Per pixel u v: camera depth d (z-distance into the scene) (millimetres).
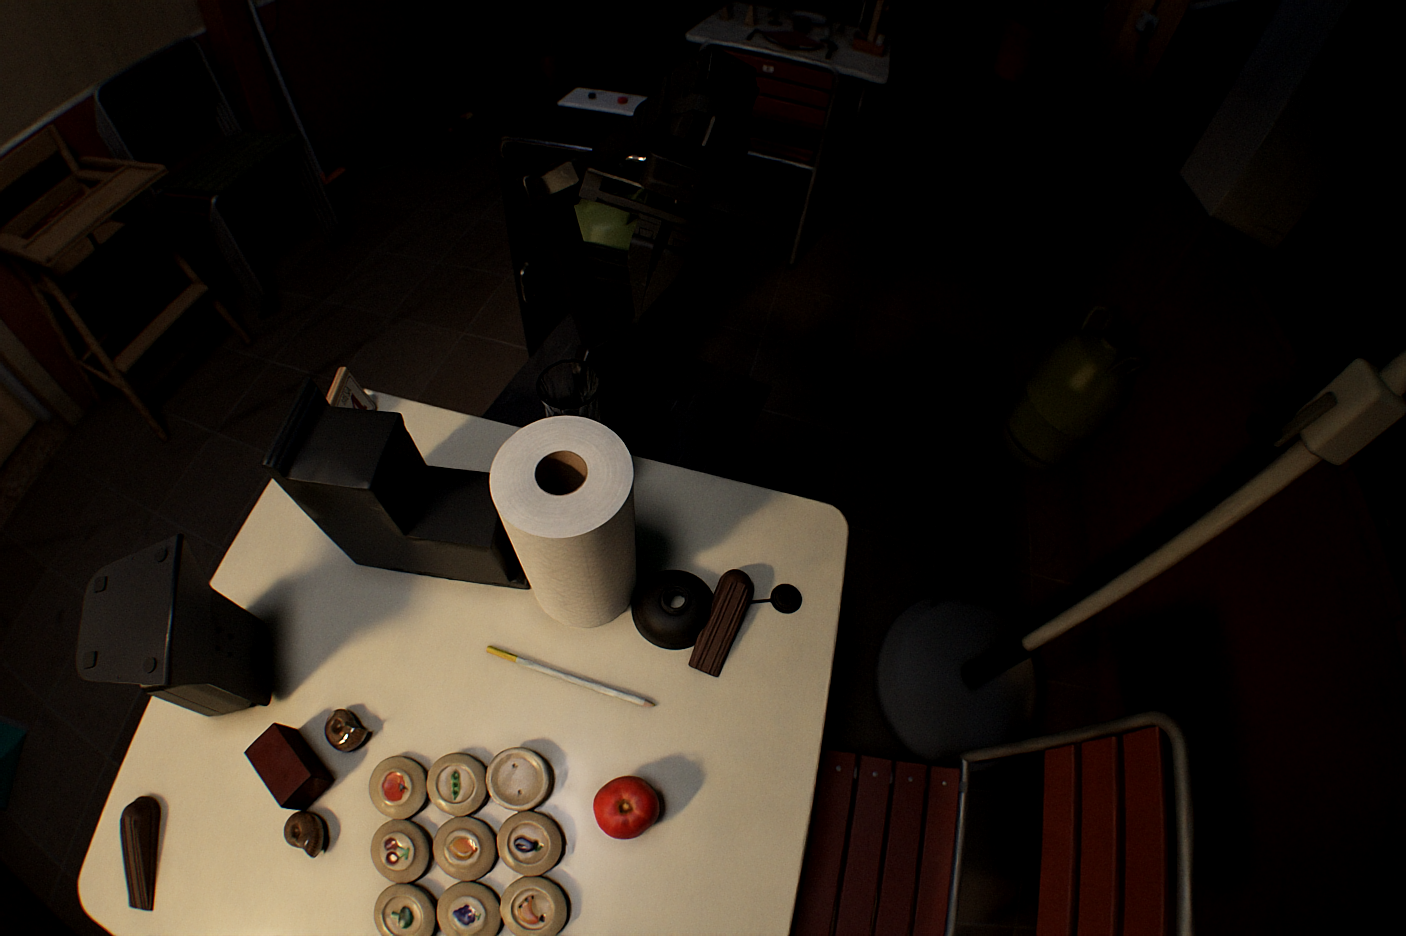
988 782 1267
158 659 347
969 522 1699
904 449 1822
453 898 440
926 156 3166
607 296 1443
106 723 956
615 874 495
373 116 2472
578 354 811
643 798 496
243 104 1632
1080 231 2201
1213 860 822
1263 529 992
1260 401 1071
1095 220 2074
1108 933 493
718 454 962
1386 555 663
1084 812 618
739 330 2018
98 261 1111
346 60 2120
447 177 2396
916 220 2667
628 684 608
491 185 2382
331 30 1944
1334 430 466
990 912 1084
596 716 583
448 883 459
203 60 1333
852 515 1656
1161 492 1394
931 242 2568
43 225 1066
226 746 477
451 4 2633
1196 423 1299
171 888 375
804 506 768
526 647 613
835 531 754
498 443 756
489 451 747
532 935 434
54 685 953
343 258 2002
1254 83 1094
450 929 422
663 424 970
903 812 820
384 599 612
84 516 1229
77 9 872
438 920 427
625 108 1336
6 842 692
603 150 524
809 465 1734
